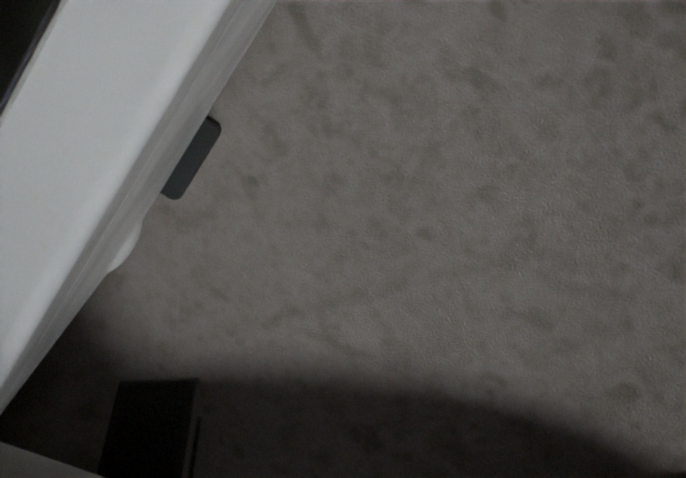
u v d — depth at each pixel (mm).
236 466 409
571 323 362
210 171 381
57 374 419
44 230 277
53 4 221
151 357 406
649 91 336
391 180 365
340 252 376
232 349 397
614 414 366
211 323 396
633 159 343
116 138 265
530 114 348
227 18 265
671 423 362
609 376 363
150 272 397
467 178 358
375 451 392
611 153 344
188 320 398
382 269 374
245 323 393
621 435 367
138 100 261
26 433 430
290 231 379
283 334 390
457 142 356
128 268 399
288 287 385
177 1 252
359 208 370
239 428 405
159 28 255
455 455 385
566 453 374
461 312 371
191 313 397
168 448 88
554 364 367
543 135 348
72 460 428
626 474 370
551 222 355
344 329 383
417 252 369
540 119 347
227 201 382
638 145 341
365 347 383
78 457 427
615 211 349
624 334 358
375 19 353
